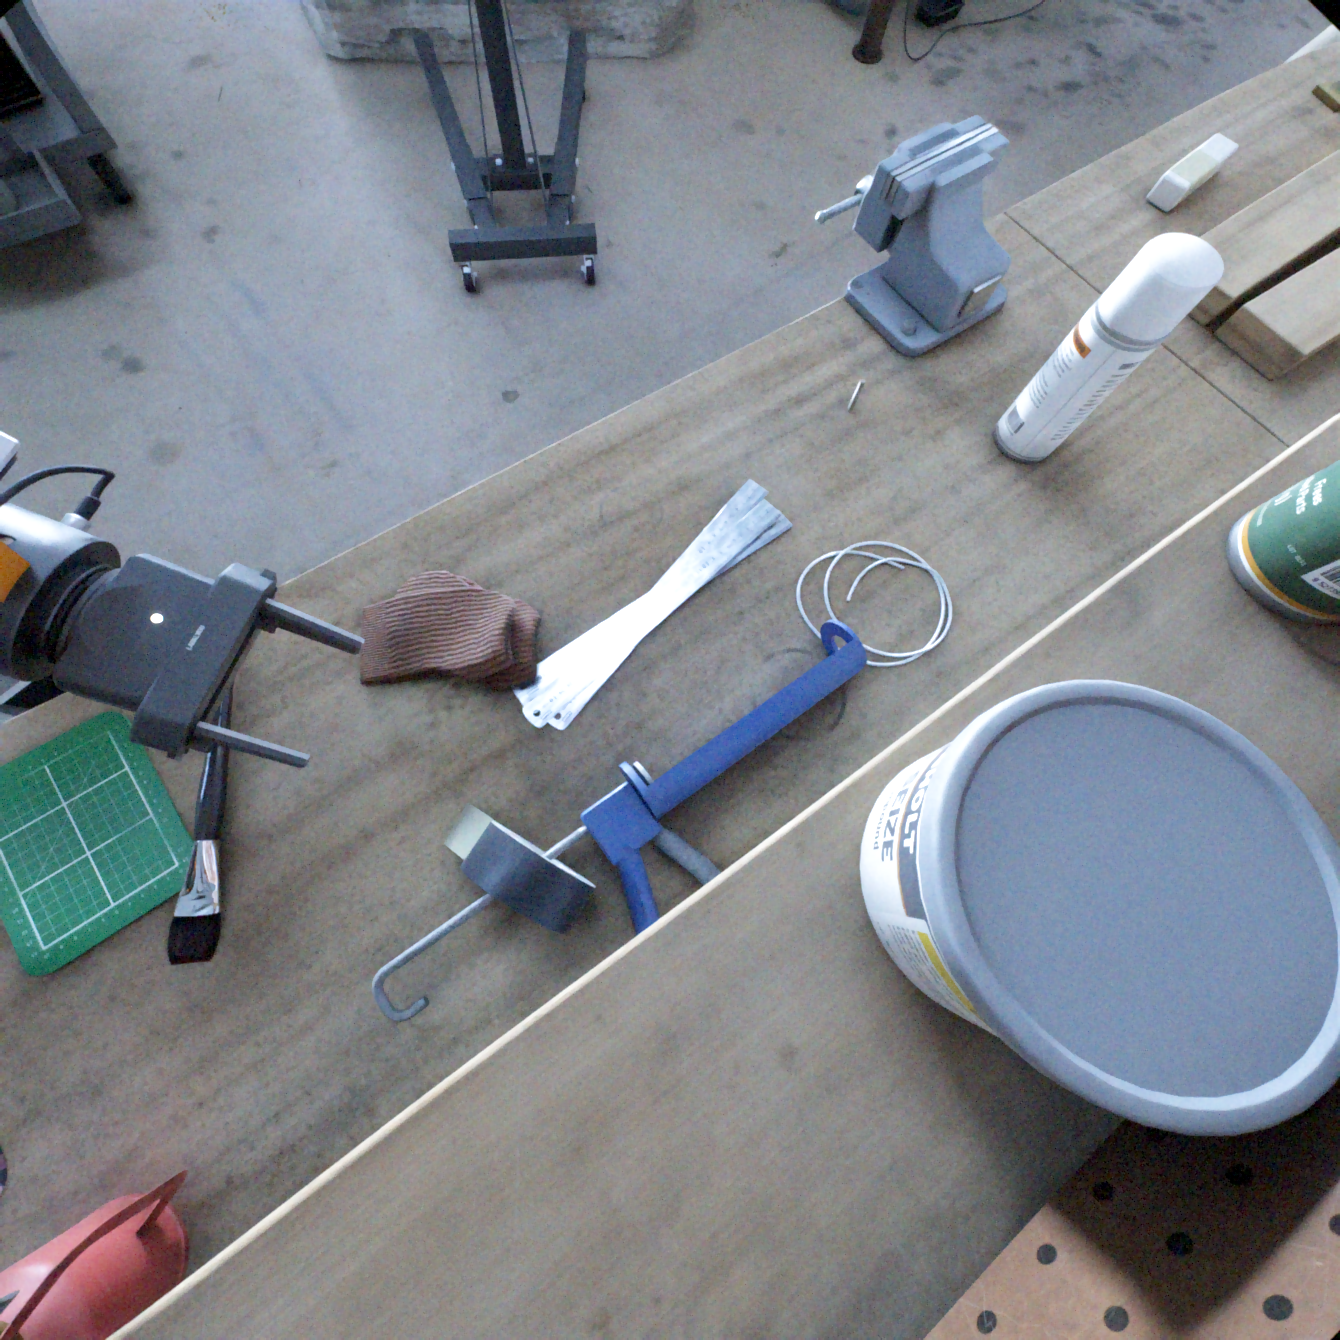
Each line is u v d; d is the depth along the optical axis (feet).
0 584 0.935
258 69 7.206
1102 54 8.132
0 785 1.620
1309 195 2.491
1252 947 0.533
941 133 2.069
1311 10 8.926
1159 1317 0.475
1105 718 0.596
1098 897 0.540
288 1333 0.619
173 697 1.076
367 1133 1.417
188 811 1.629
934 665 1.878
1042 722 0.591
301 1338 0.618
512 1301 0.634
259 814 1.635
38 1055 1.439
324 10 7.622
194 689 1.093
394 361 5.947
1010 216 2.570
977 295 2.161
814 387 2.216
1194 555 0.978
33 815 1.600
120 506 5.277
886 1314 0.647
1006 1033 0.501
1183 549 0.981
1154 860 0.553
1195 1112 0.485
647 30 7.715
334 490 5.439
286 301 6.120
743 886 0.779
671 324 6.283
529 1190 0.664
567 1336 0.628
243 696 1.738
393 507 5.412
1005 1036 0.508
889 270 2.296
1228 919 0.539
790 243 6.760
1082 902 0.538
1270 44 8.425
